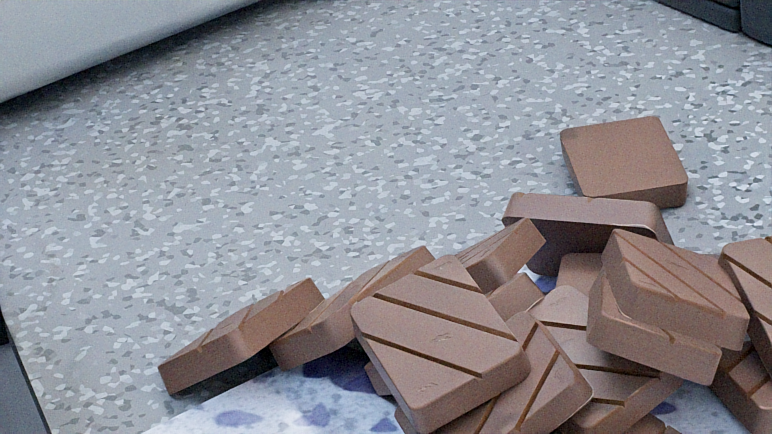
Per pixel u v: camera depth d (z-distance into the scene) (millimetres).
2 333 314
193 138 579
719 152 538
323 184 547
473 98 582
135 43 615
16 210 553
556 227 466
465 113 574
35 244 536
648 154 526
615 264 430
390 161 554
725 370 432
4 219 550
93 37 603
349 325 448
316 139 570
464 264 453
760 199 514
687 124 554
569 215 463
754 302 430
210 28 646
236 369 473
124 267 520
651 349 409
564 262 467
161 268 517
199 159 567
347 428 445
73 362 483
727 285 431
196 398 464
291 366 461
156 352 483
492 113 572
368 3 649
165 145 577
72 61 603
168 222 538
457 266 434
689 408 437
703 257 445
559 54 601
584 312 436
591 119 562
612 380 420
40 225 544
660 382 419
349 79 602
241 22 647
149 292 508
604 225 459
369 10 644
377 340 427
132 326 494
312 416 450
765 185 520
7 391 303
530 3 635
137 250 527
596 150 531
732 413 434
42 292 513
